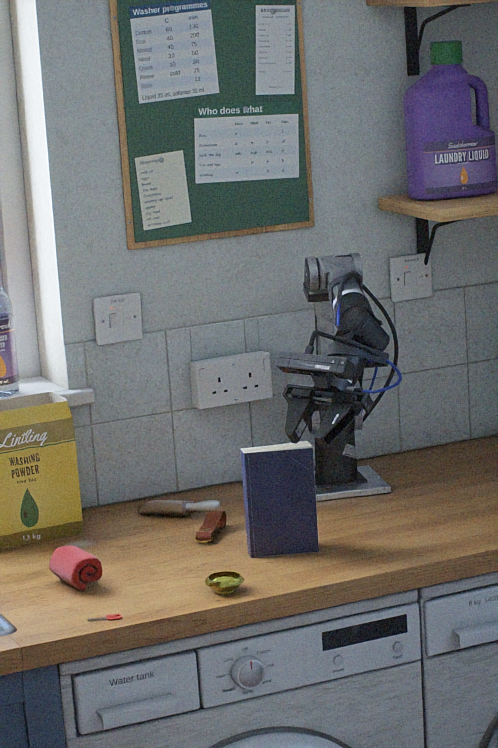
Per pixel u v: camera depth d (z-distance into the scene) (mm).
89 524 3448
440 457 3738
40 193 3464
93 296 3478
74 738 2961
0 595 3097
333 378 3116
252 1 3490
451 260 3766
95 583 3129
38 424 3327
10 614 3006
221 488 3621
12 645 2872
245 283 3596
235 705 3063
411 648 3174
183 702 3020
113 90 3425
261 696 3083
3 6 3460
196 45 3461
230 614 2997
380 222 3688
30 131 3463
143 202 3471
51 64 3370
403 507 3434
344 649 3122
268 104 3538
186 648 3008
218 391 3571
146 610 2989
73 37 3378
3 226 3534
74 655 2901
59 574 3113
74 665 2935
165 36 3434
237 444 3642
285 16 3520
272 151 3557
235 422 3632
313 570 3128
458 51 3549
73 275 3456
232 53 3492
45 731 2926
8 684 2888
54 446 3346
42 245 3497
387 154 3669
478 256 3789
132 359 3526
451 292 3773
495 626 3205
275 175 3568
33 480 3339
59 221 3427
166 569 3178
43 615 2993
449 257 3763
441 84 3539
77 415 3501
